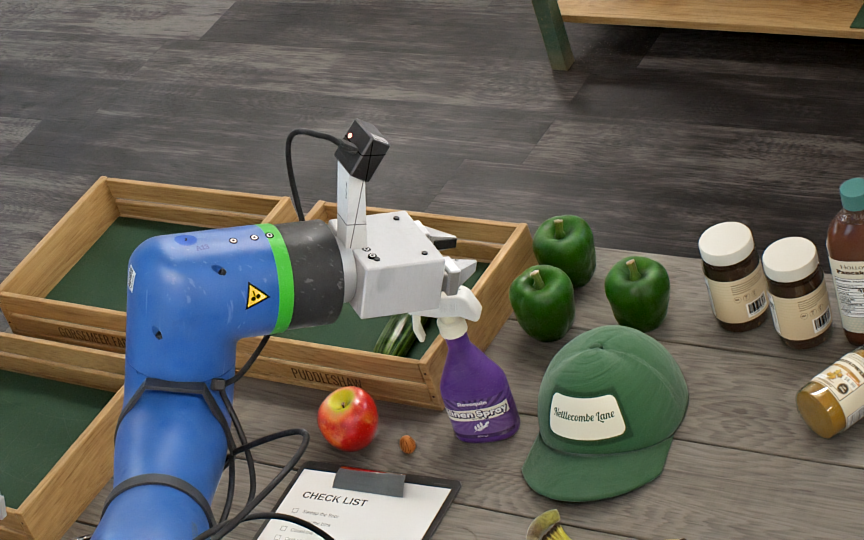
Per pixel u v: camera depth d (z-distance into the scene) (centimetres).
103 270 313.3
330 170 456.6
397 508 251.0
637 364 244.3
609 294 259.2
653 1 445.5
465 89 465.0
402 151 453.2
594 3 452.8
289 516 177.4
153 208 318.5
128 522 174.6
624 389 241.8
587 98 446.0
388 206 438.2
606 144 429.9
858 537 221.9
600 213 411.7
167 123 496.3
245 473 266.4
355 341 279.2
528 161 434.4
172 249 192.0
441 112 460.6
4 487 278.5
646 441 243.2
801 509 228.4
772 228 389.5
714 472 238.1
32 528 263.4
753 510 231.0
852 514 225.0
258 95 492.8
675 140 422.9
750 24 425.9
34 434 285.9
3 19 572.0
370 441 261.0
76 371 290.6
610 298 259.3
